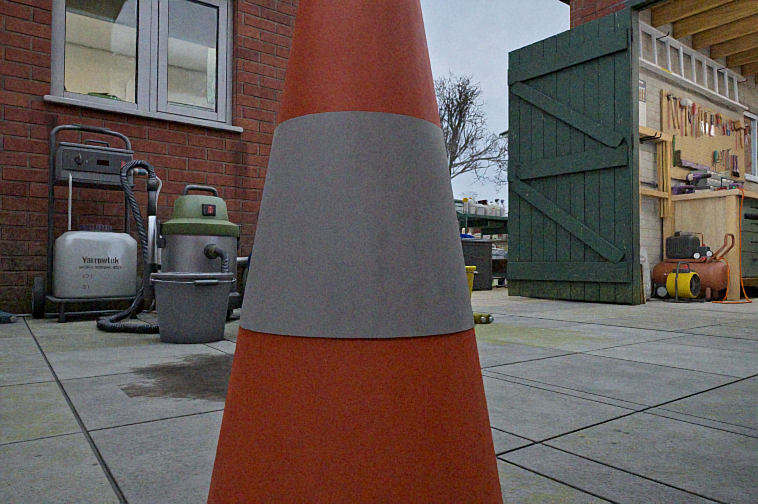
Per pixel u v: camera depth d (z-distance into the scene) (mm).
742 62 5493
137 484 638
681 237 4294
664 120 4735
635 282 3675
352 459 232
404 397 241
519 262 4336
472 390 268
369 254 249
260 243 277
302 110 272
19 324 2293
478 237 9974
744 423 904
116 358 1482
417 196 264
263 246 274
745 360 1516
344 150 258
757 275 4500
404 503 232
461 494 247
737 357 1566
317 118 266
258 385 254
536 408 990
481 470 262
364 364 240
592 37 3903
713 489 633
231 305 2429
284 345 249
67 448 758
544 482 650
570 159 3995
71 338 1875
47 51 2729
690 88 5106
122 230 2929
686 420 918
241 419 258
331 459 233
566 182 4045
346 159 257
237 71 3335
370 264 248
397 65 273
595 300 3846
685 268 4012
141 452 746
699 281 4000
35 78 2696
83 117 2824
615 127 3754
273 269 262
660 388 1161
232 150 3306
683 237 4281
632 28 3692
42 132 2711
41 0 2715
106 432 833
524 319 2654
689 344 1826
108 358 1481
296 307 250
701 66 5257
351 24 272
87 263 2415
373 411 237
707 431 857
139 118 2988
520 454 747
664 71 4608
